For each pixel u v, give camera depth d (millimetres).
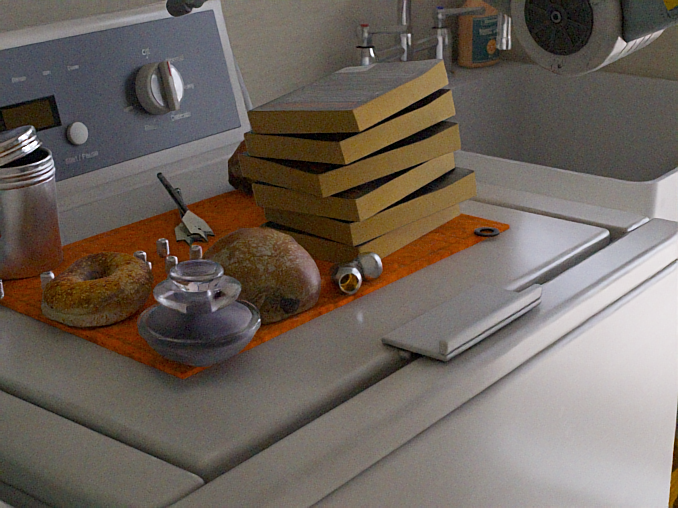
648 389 1173
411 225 1128
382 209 1074
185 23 1442
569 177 1543
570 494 1077
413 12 2094
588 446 1087
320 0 1893
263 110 1077
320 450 777
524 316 974
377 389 857
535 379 976
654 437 1212
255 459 768
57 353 920
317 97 1099
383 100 1072
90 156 1327
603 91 2110
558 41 877
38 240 1052
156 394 853
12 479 787
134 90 1378
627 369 1122
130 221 1212
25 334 955
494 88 2116
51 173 1055
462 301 985
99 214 1235
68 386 867
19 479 782
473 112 2075
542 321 970
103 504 731
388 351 915
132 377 879
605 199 1521
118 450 781
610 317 1067
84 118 1324
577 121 2154
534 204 1245
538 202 1251
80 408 836
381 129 1079
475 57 2144
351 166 1062
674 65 2063
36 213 1044
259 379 873
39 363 904
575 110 2152
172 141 1418
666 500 1278
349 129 1038
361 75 1171
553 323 981
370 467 817
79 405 839
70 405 841
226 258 947
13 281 1051
